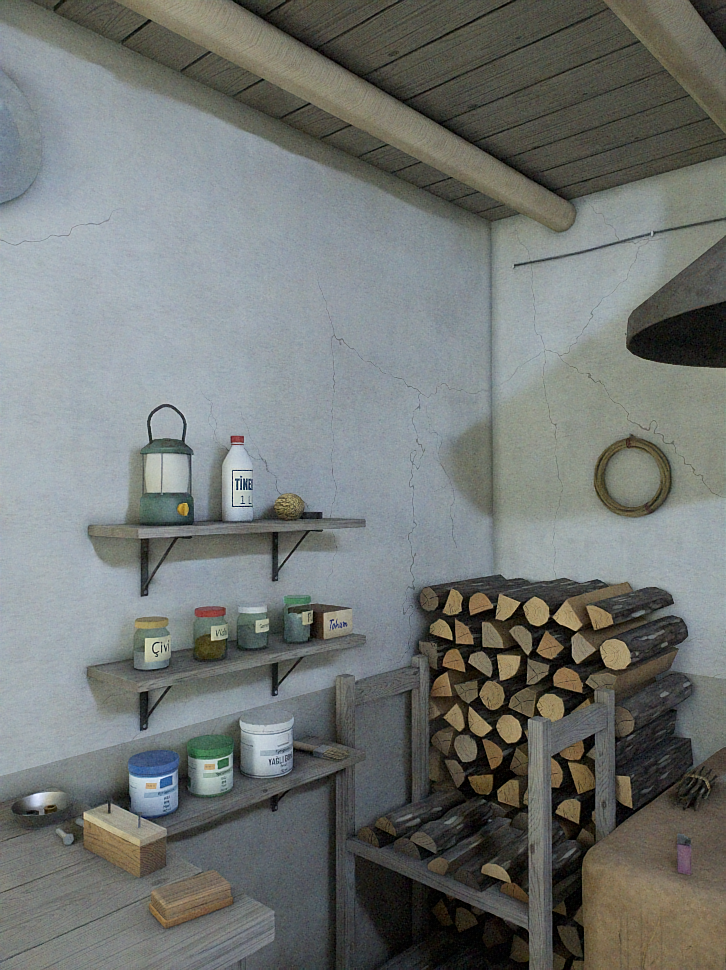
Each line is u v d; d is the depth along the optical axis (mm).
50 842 1345
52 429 1618
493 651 2338
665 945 1473
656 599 2273
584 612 2147
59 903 1144
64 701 1628
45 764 1595
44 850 1315
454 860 1925
